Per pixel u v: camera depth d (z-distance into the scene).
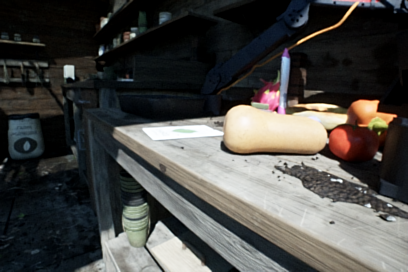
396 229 0.113
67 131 2.748
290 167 0.218
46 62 2.507
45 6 2.394
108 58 2.638
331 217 0.127
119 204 0.952
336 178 0.181
